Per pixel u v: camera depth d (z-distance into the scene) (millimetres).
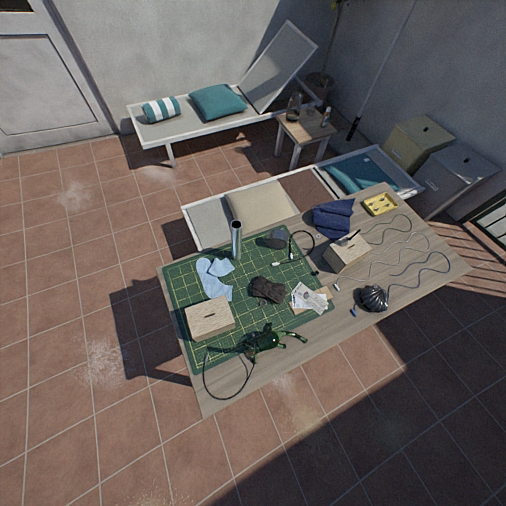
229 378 830
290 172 1944
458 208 2146
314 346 897
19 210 2001
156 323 1622
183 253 1892
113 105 2276
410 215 1234
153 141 2035
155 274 1793
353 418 1424
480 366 1612
